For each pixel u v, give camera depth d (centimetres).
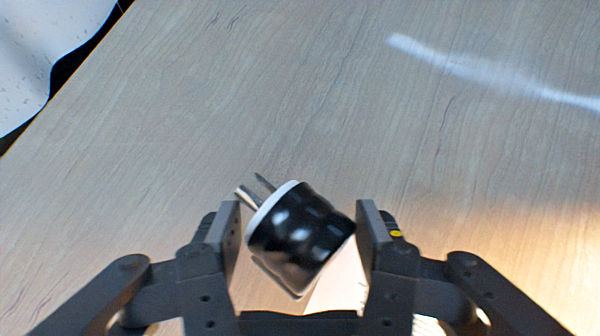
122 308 11.0
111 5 49.9
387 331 8.0
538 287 37.3
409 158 42.7
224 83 46.0
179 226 38.6
